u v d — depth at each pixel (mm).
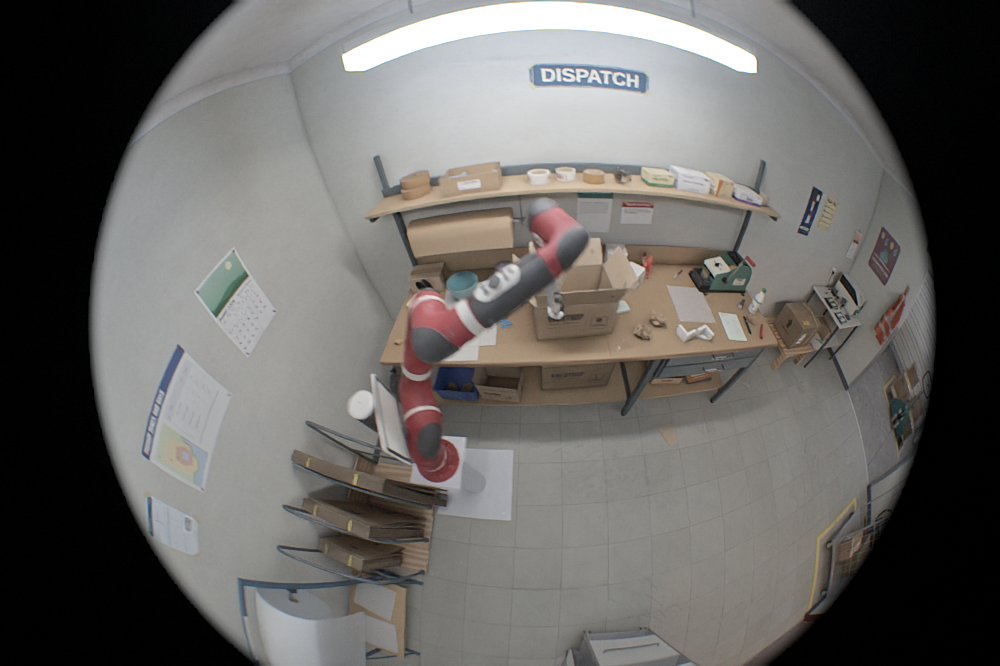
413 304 655
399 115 991
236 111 407
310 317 1233
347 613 742
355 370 1644
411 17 315
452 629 844
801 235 1156
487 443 1802
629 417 1794
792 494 928
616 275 1151
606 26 349
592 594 980
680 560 993
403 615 801
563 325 1200
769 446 1305
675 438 1604
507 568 1180
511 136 1108
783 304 1745
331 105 865
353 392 1594
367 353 1807
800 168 783
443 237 1270
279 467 834
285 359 1024
